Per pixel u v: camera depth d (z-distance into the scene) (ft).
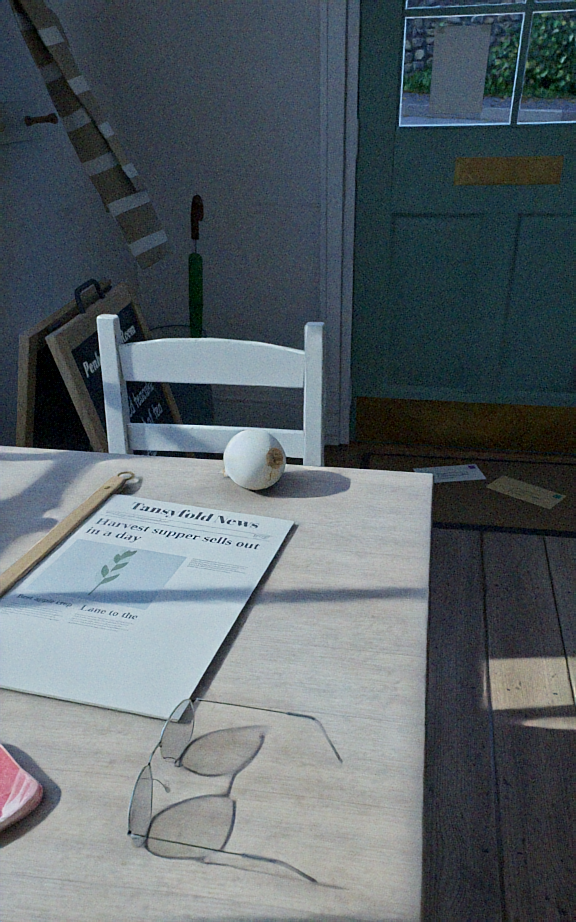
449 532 7.639
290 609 2.689
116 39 7.766
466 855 4.589
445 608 6.574
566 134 7.510
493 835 4.704
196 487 3.479
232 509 3.302
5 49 6.151
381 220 8.130
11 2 5.615
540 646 6.159
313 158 7.952
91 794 2.037
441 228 8.089
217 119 7.937
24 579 2.818
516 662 5.994
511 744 5.296
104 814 1.984
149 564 2.903
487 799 4.918
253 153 8.027
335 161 7.869
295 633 2.576
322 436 4.242
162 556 2.951
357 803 1.999
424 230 8.124
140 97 7.968
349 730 2.207
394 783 2.052
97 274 7.844
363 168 7.924
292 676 2.398
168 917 1.757
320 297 8.525
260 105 7.809
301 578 2.851
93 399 5.325
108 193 6.200
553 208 7.823
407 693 2.333
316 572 2.884
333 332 8.719
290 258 8.468
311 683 2.371
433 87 7.553
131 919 1.756
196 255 8.181
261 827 1.942
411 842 1.906
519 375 8.701
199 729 2.217
